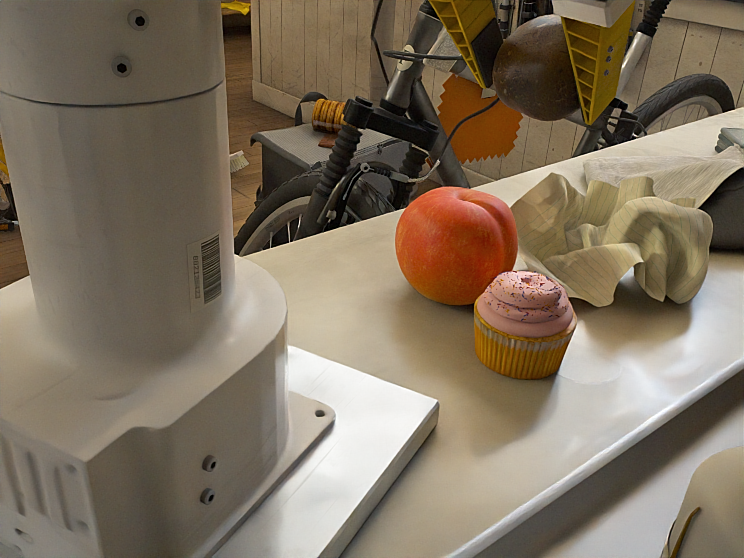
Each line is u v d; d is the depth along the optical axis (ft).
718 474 0.746
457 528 1.082
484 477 1.178
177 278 0.876
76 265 0.837
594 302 1.687
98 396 0.843
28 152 0.784
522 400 1.358
